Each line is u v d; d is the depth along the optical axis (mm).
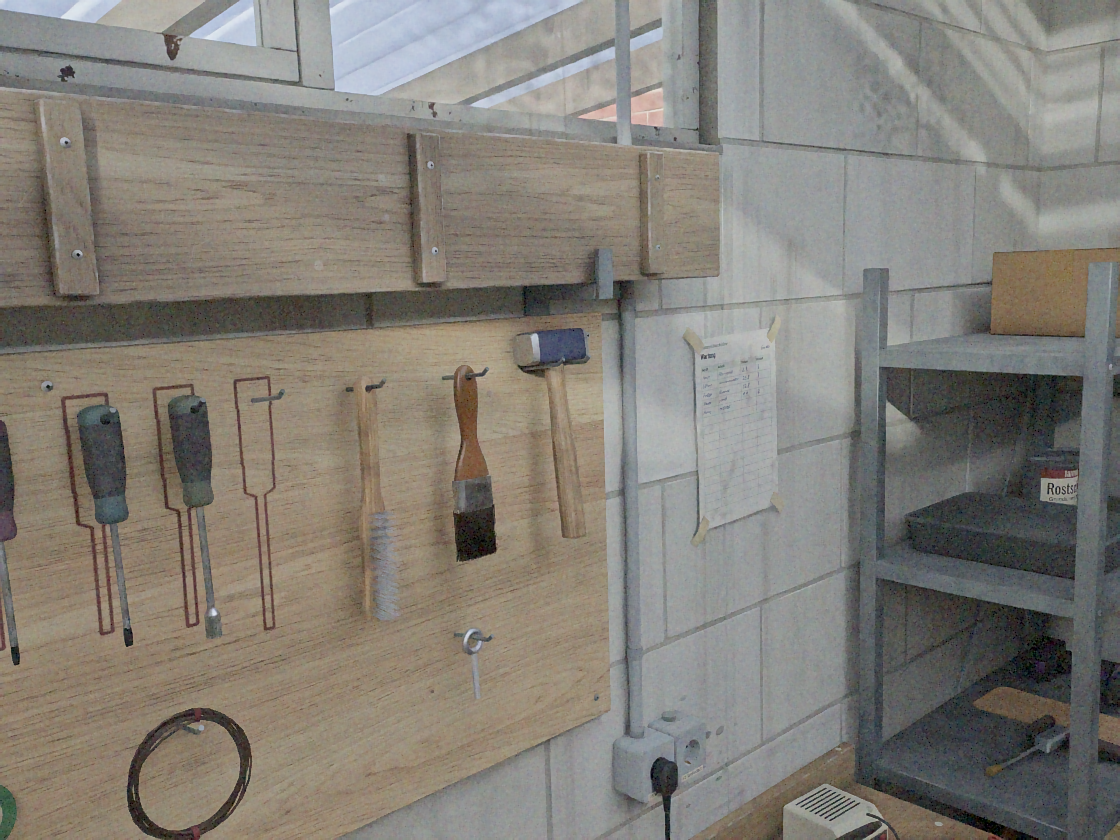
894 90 1906
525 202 1166
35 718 930
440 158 1061
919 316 2047
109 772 979
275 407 1065
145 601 988
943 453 2166
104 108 846
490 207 1132
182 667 1020
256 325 1069
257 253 947
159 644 1002
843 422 1890
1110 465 2358
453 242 1101
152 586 992
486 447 1266
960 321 2169
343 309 1139
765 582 1756
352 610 1151
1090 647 1626
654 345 1505
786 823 1661
